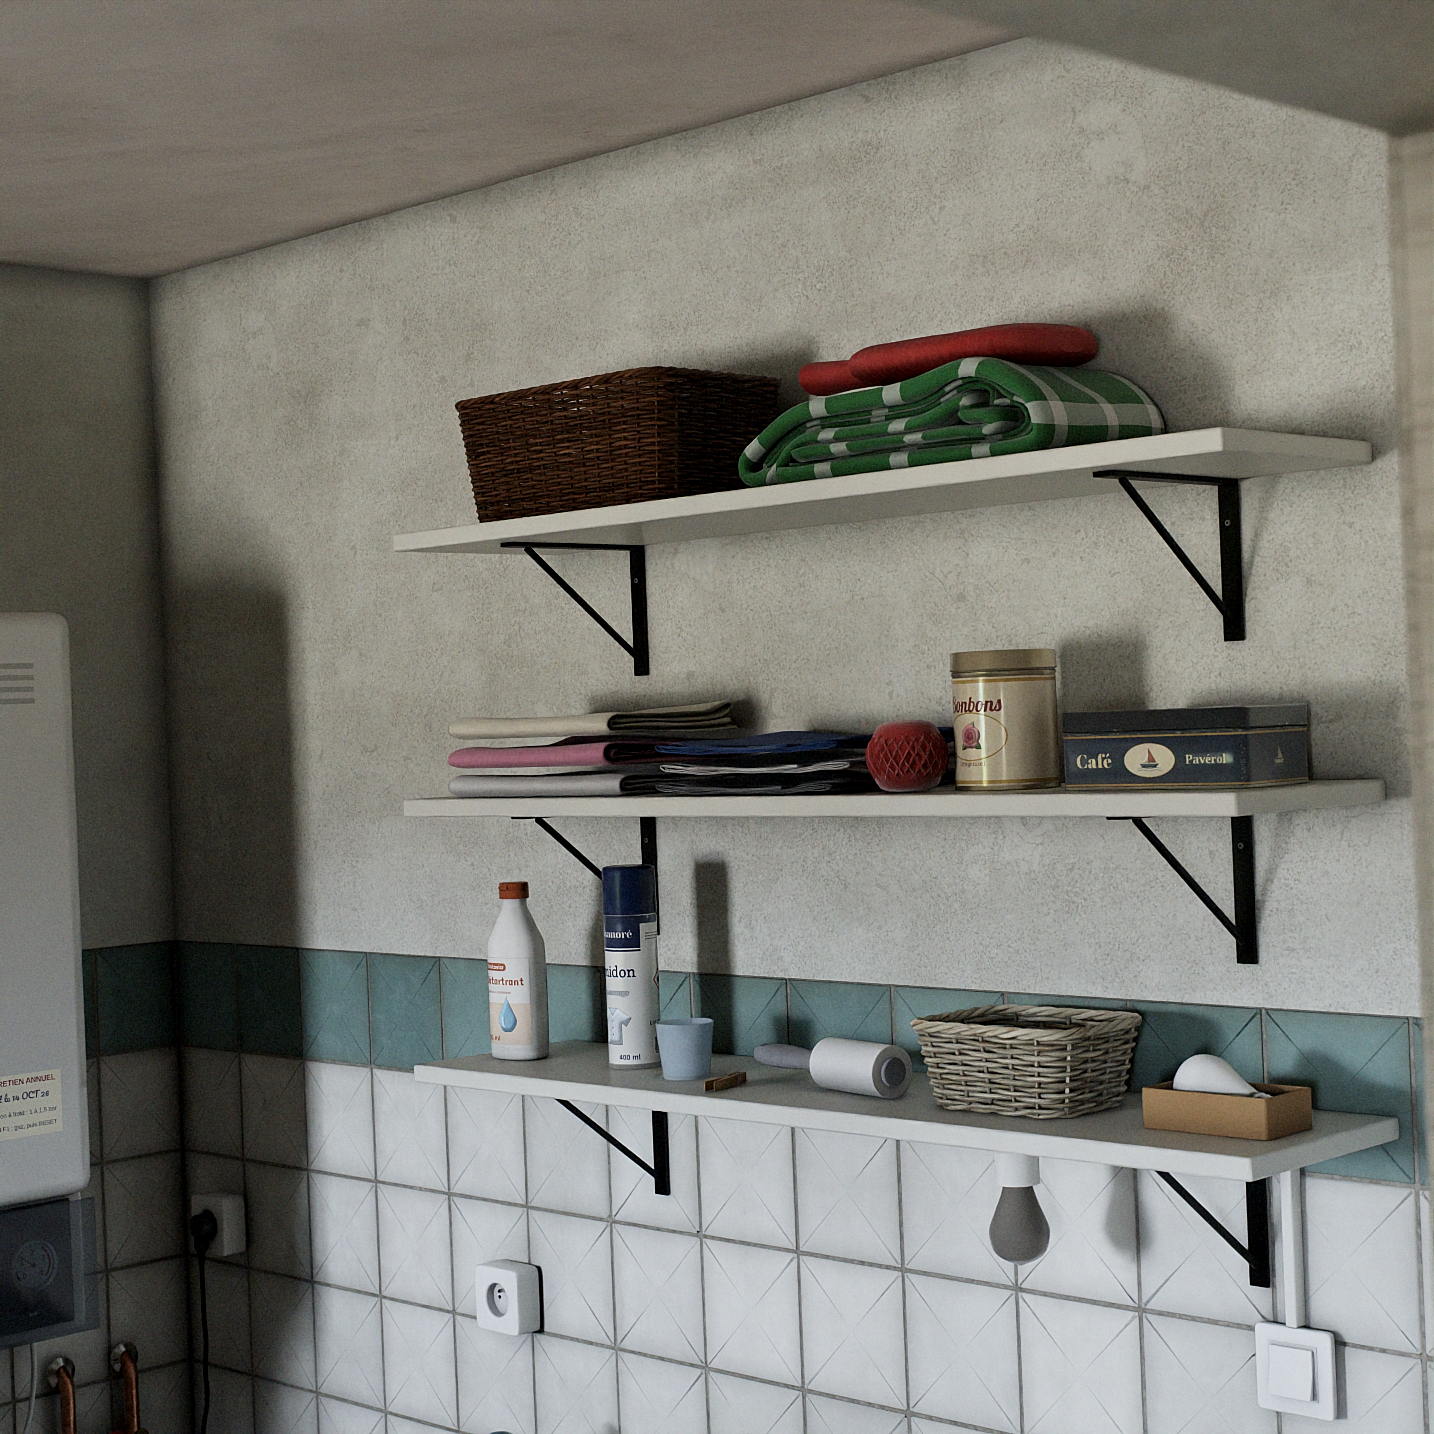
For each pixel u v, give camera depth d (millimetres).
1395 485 2197
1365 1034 2233
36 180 2924
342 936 3301
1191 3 768
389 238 3191
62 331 3484
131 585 3551
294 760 3366
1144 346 2380
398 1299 3241
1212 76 859
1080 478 2240
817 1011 2703
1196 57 832
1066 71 2435
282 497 3369
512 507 2714
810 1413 2727
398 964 3219
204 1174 3547
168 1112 3570
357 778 3269
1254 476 2290
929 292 2565
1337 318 2233
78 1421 3453
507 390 3036
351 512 3262
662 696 2859
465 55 2454
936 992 2584
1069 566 2449
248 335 3415
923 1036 2349
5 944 2954
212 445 3483
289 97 2589
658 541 2819
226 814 3483
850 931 2665
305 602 3339
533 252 2996
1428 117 933
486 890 3090
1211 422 2329
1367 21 796
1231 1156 2054
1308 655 2263
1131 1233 2419
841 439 2368
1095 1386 2454
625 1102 2568
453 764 2778
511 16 2326
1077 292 2433
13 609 3418
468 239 3080
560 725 2654
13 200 3026
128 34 2335
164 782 3580
